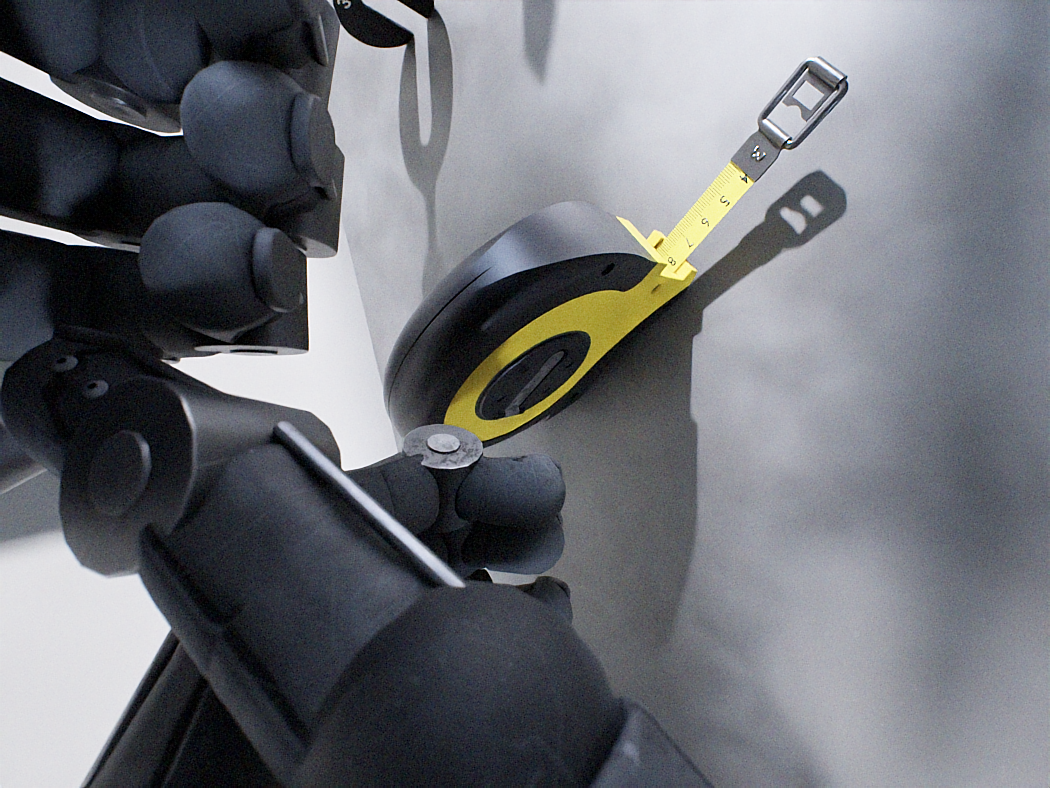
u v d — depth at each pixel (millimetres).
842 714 195
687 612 234
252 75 55
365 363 399
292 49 65
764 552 206
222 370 318
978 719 167
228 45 60
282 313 74
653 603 246
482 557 110
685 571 232
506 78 261
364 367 398
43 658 232
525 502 94
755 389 200
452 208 302
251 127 54
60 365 57
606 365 236
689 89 200
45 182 72
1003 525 156
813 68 155
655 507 237
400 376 155
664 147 210
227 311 56
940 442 163
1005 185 145
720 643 225
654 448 233
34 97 72
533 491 94
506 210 274
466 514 96
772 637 209
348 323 395
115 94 78
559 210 149
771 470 200
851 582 186
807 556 195
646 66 211
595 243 145
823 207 176
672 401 224
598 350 211
